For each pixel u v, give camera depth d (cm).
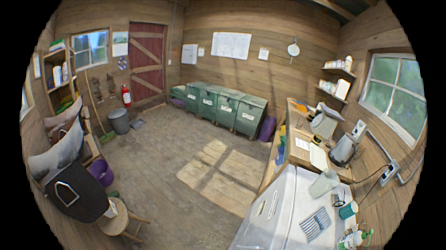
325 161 56.7
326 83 117.2
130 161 126.0
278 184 59.9
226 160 163.1
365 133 45.4
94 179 28.7
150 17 133.9
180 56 254.4
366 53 40.4
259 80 199.4
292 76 167.1
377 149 29.1
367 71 47.4
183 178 127.0
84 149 27.4
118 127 150.9
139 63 180.3
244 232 60.7
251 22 153.6
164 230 70.1
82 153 24.4
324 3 58.5
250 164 161.7
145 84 214.2
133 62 167.2
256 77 199.6
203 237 73.0
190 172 136.4
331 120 73.4
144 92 221.6
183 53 231.7
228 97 187.2
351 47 65.4
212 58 222.3
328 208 33.1
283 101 194.1
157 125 206.5
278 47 156.1
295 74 163.0
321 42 114.4
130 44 141.9
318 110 109.0
